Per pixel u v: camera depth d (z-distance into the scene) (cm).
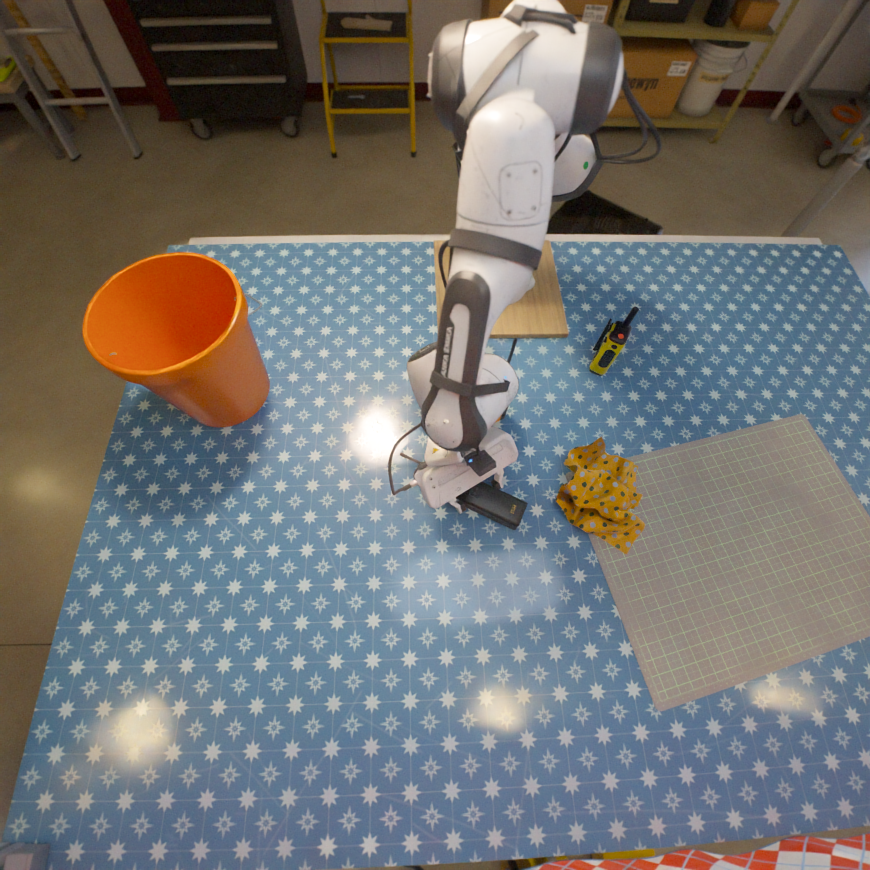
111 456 90.0
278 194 242.4
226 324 91.6
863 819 67.3
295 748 70.0
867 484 91.6
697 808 67.8
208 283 82.2
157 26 205.4
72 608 77.7
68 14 197.8
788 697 74.6
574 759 70.3
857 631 79.1
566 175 74.8
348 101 239.3
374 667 75.3
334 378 99.1
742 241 121.7
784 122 286.8
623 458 88.0
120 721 70.7
